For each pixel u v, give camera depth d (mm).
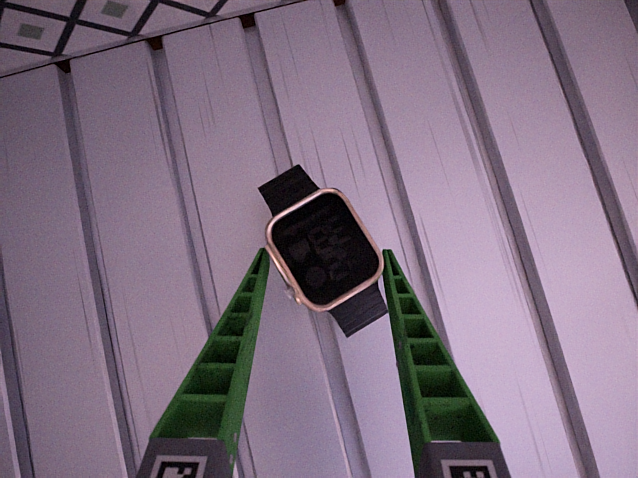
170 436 117
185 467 102
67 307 231
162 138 244
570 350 224
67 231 237
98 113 247
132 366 227
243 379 134
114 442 221
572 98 250
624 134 239
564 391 229
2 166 243
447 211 235
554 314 226
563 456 217
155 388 225
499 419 220
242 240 235
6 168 243
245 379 138
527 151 239
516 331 226
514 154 239
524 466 216
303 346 227
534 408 220
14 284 234
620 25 249
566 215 234
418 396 121
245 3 245
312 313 237
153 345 228
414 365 131
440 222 234
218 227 236
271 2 250
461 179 237
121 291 232
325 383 224
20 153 244
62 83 256
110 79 249
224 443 109
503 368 223
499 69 246
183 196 251
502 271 230
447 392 134
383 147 253
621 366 222
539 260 230
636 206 234
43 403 225
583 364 223
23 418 235
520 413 220
